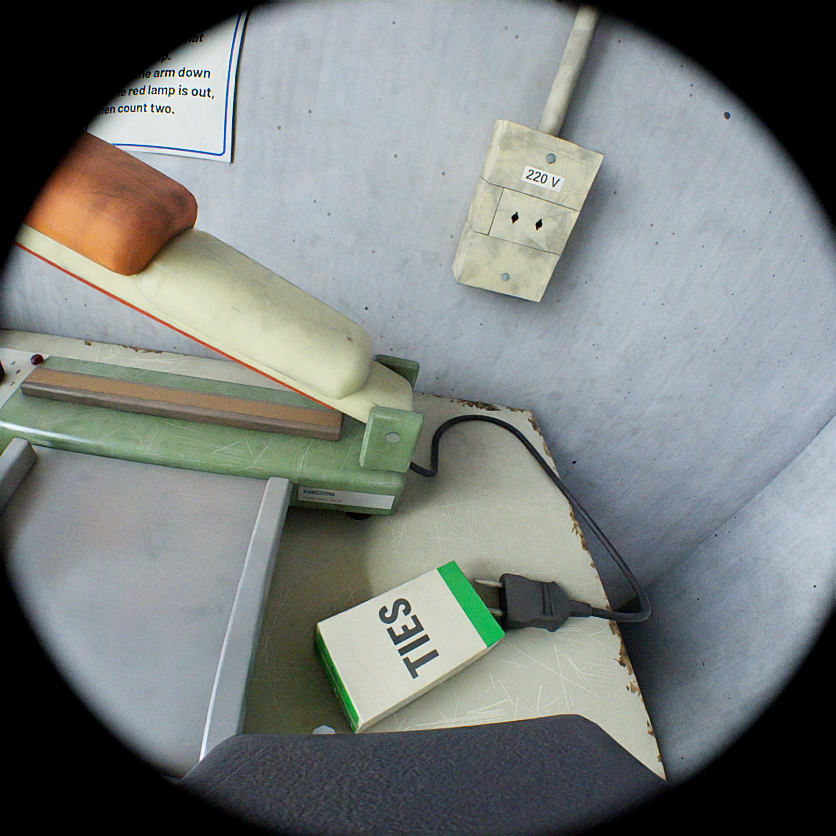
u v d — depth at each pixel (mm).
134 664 141
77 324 333
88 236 139
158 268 160
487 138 266
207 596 172
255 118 246
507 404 434
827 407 475
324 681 192
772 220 307
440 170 279
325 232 303
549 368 405
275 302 187
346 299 342
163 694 137
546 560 286
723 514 631
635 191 293
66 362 244
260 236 301
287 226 297
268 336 185
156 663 145
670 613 729
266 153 262
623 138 267
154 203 153
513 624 230
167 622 158
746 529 609
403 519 282
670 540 672
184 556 183
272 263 316
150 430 223
